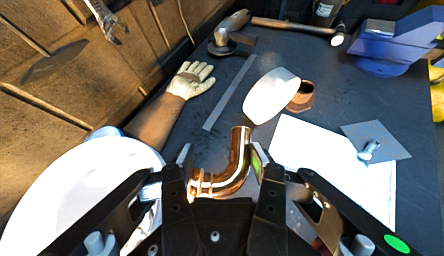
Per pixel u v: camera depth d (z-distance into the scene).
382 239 0.051
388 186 0.288
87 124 0.417
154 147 0.379
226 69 0.516
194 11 0.601
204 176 0.122
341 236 0.062
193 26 0.631
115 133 0.351
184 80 0.475
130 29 0.416
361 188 0.292
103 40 0.371
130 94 0.500
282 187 0.069
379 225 0.055
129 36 0.421
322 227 0.071
